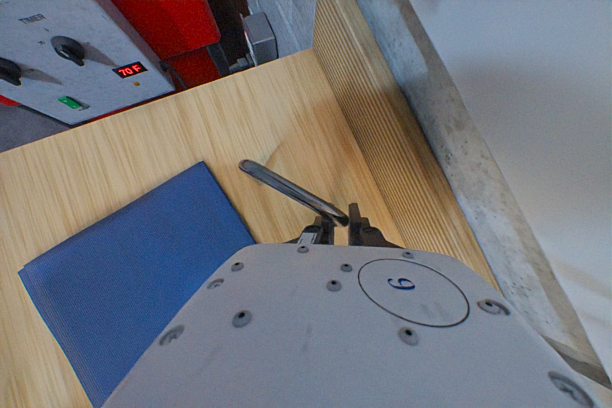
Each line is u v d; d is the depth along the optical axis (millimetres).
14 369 164
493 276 130
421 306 51
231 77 208
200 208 185
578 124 57
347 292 56
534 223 78
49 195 182
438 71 115
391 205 191
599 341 74
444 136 128
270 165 200
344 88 187
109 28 340
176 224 182
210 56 550
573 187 64
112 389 162
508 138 75
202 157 196
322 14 171
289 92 211
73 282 170
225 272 72
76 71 380
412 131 138
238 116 204
